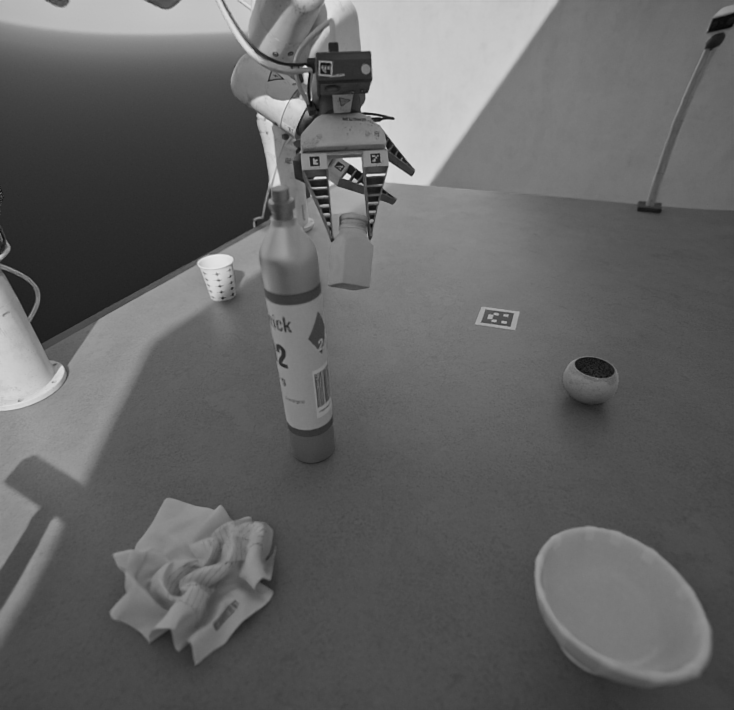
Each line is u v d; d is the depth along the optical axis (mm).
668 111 1935
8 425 720
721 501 561
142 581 489
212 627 445
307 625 463
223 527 526
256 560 469
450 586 489
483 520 551
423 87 2287
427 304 976
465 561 511
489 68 2125
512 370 781
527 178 2294
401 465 622
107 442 681
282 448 656
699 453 621
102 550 539
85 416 729
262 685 422
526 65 2058
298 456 629
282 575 506
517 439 654
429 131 2382
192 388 776
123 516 576
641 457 619
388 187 1672
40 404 758
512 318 915
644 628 417
